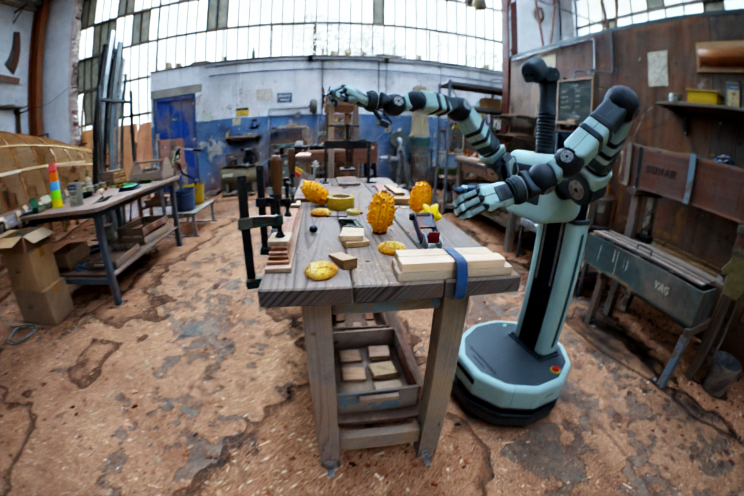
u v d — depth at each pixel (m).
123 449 0.911
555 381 1.074
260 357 1.593
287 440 1.093
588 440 1.008
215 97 5.613
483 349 1.301
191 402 1.236
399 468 0.993
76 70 4.807
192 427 1.104
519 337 1.336
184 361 1.496
